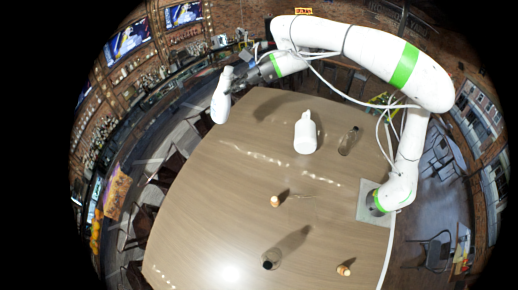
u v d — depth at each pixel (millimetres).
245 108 941
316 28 190
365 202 563
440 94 104
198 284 346
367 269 407
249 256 455
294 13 4341
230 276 398
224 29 2777
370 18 3020
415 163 391
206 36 2399
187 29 1602
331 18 4059
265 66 359
